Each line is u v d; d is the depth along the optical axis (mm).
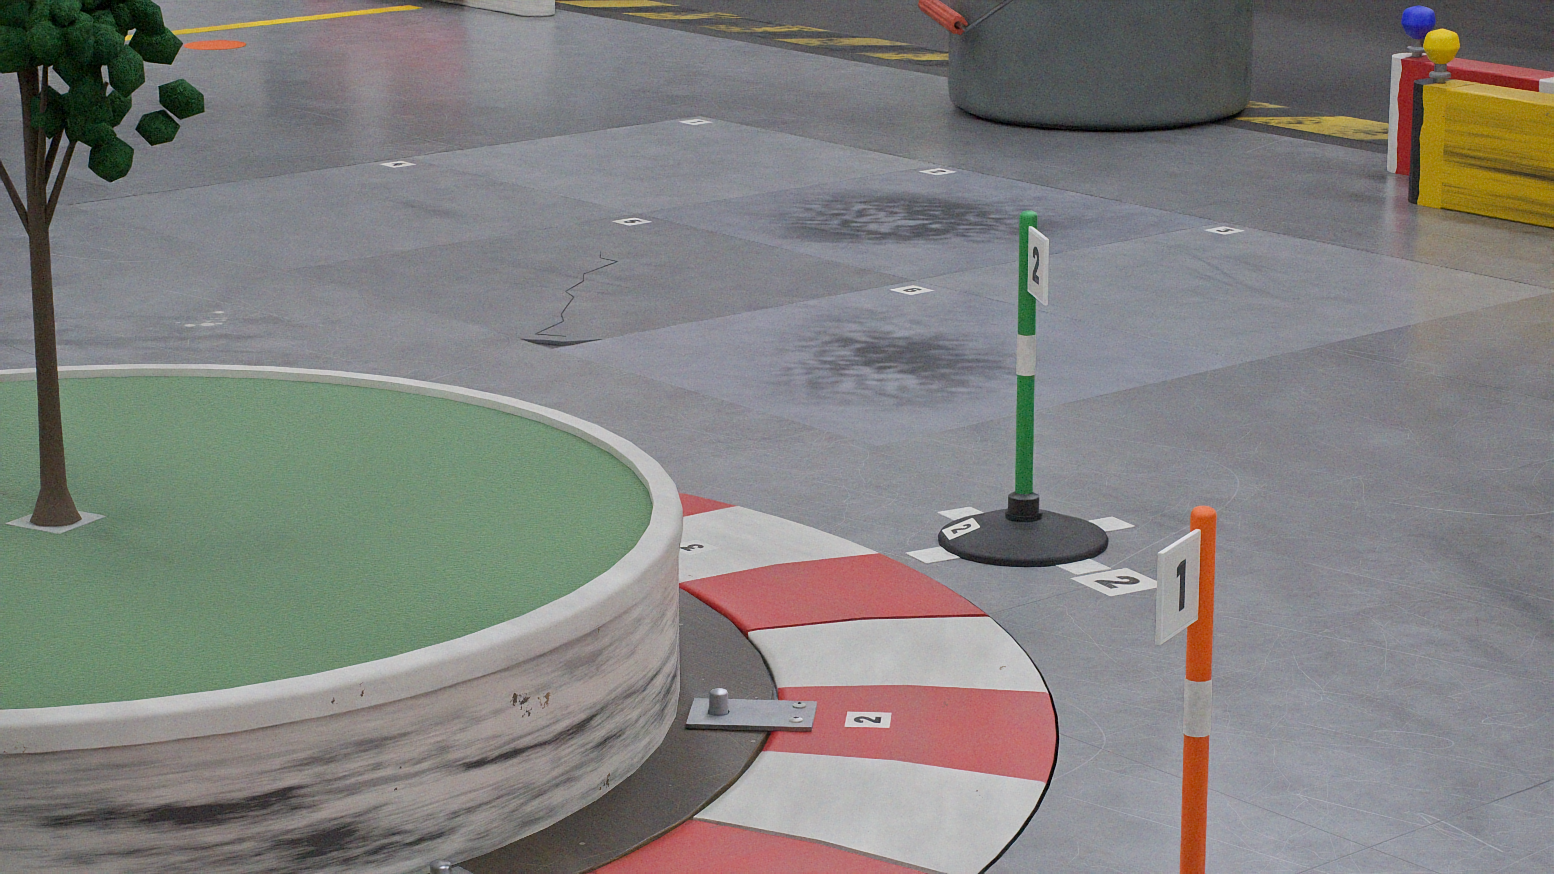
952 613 1576
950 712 1439
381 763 1242
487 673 1266
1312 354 2075
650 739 1385
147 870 1208
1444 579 1634
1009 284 2267
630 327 2148
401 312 2188
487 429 1575
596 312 2188
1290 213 2496
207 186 2604
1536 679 1493
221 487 1481
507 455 1531
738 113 2920
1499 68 2578
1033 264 1642
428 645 1273
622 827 1310
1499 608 1591
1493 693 1476
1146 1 2792
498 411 1606
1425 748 1410
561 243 2397
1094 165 2682
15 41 1341
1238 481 1801
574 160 2708
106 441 1555
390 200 2550
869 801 1336
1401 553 1675
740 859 1278
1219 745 1414
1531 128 2438
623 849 1288
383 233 2432
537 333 2132
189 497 1466
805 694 1458
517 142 2786
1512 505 1757
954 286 2261
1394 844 1308
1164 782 1372
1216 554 1674
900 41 3321
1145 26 2797
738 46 3291
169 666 1250
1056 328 2143
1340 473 1816
